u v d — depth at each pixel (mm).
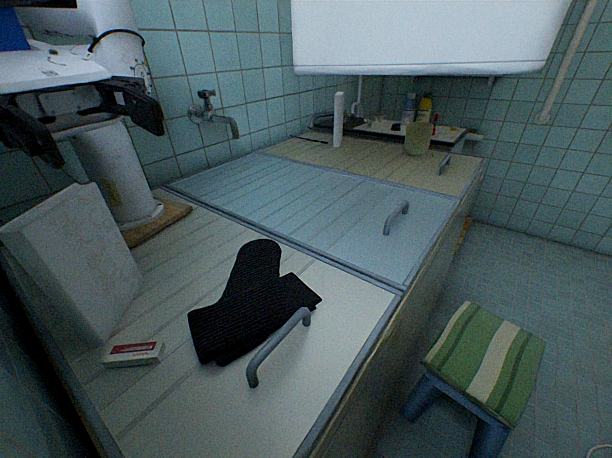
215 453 253
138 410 286
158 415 282
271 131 1076
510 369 657
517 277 1309
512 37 390
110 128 489
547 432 787
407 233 541
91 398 298
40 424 226
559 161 1368
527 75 1297
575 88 1222
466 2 402
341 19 512
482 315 791
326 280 438
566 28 1159
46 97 222
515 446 762
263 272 444
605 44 1117
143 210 573
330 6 510
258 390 299
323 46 546
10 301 464
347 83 1392
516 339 723
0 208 548
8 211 559
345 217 600
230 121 718
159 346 333
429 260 508
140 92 237
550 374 923
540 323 1091
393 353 523
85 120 255
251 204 666
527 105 1345
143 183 565
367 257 483
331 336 353
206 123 845
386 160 893
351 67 539
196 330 344
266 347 302
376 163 873
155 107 231
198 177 824
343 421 330
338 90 1349
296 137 1145
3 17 218
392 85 1678
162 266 481
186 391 301
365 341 345
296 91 1116
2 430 168
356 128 1162
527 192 1509
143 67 457
